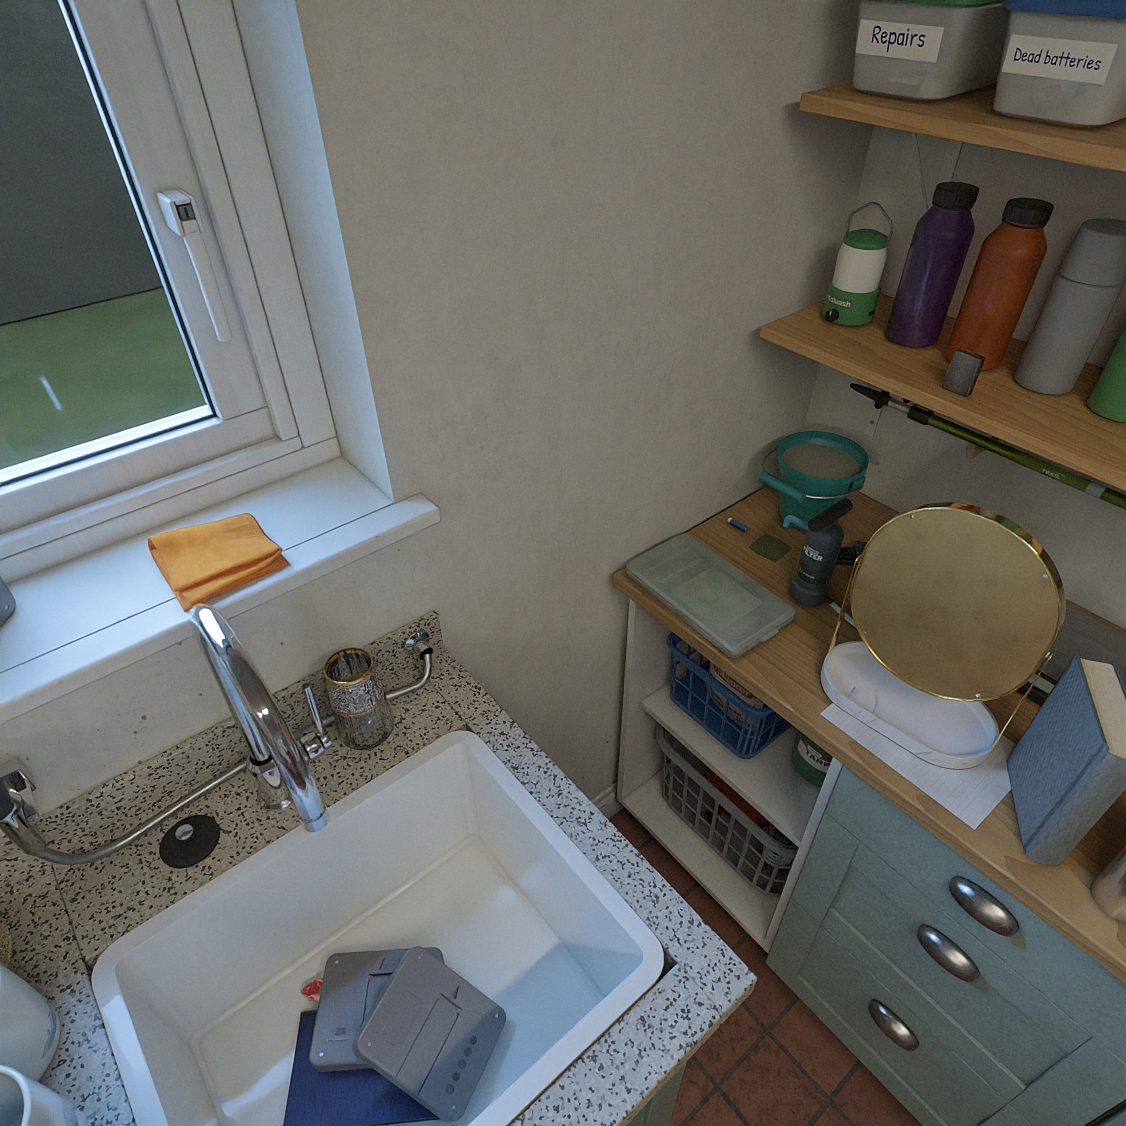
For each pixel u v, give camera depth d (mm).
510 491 1112
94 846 928
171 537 879
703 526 1454
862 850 1171
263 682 650
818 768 1431
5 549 847
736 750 1515
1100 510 1203
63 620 822
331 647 1042
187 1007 946
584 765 1732
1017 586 909
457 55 748
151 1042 810
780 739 1563
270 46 710
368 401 900
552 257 945
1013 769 1029
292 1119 907
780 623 1260
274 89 741
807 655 1207
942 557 960
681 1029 776
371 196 764
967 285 1213
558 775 998
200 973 929
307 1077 938
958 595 966
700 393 1289
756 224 1160
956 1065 1220
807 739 1427
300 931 1018
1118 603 1243
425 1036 920
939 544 956
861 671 1172
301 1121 905
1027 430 989
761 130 1066
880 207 1133
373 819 998
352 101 709
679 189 1023
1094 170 1027
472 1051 937
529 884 1068
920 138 1176
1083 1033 981
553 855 933
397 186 776
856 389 1328
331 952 1057
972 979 1082
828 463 1406
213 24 729
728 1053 1552
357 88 706
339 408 990
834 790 1161
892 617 1045
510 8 759
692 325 1184
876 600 1052
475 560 1140
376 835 1020
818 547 1210
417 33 715
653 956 825
